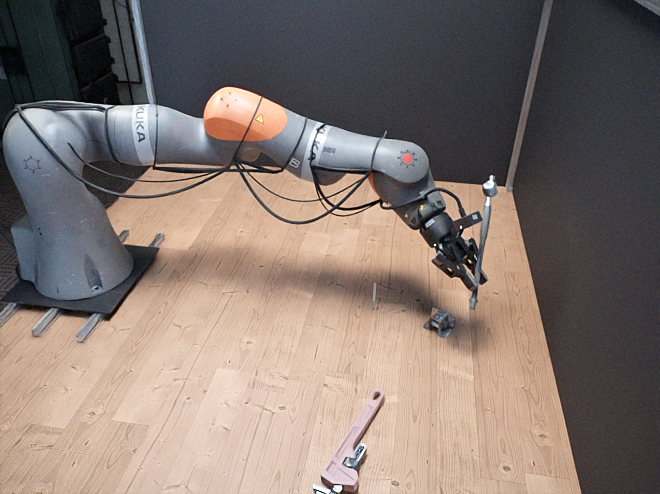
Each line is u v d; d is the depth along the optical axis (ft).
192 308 4.499
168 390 3.776
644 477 2.441
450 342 4.207
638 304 2.683
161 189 6.208
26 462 3.299
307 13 5.684
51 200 3.986
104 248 4.464
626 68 3.160
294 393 3.769
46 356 4.028
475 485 3.212
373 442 3.449
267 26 5.822
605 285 3.137
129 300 4.573
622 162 3.074
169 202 5.962
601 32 3.674
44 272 4.394
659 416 2.364
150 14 5.956
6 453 3.348
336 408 3.667
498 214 5.840
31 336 4.201
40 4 12.281
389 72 5.875
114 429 3.504
